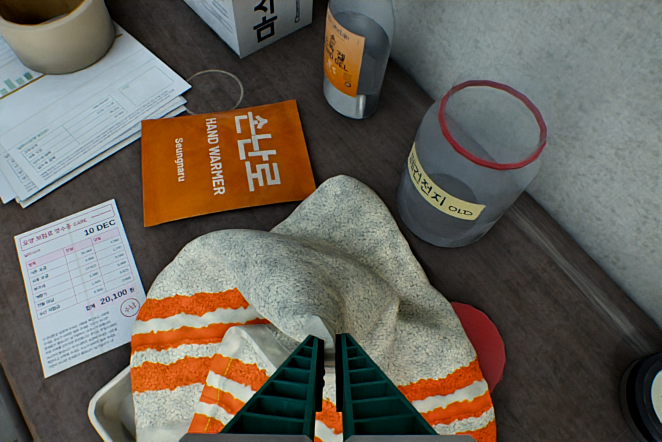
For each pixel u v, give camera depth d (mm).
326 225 285
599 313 320
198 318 258
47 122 351
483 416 260
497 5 296
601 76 263
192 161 334
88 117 356
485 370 281
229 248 226
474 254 333
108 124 354
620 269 330
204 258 250
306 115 378
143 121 356
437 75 386
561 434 281
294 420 99
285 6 389
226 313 258
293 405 109
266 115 361
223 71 393
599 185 307
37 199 322
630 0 226
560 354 305
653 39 227
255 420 101
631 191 287
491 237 341
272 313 183
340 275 210
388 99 393
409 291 285
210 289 258
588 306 322
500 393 290
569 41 268
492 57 325
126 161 344
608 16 240
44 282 297
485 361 284
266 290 188
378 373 127
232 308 258
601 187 306
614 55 249
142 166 337
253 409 108
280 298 181
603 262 341
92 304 293
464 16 325
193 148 339
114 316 290
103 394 251
